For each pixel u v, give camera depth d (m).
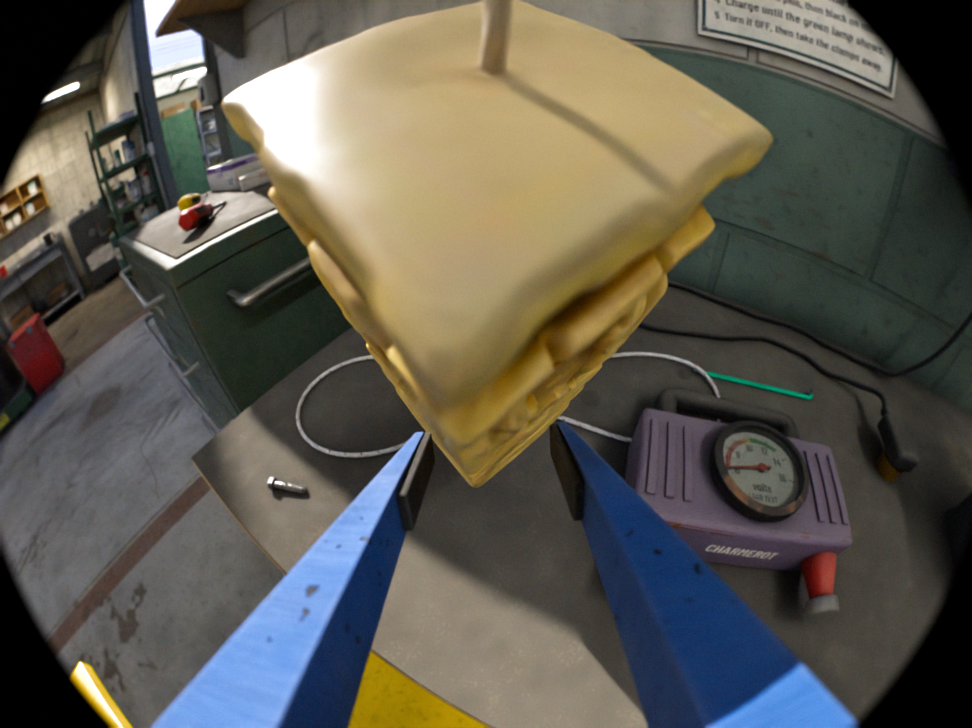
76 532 0.846
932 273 0.235
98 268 2.883
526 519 0.243
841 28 0.156
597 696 0.149
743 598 0.178
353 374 0.361
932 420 0.251
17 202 1.734
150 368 1.685
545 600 0.199
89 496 0.994
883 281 0.297
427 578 0.212
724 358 0.362
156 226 0.568
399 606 0.197
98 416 1.374
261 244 0.447
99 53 1.440
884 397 0.253
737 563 0.191
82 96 1.930
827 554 0.154
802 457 0.188
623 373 0.350
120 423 1.344
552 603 0.197
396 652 0.174
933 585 0.121
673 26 0.284
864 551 0.174
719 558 0.193
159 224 0.576
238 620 0.773
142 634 0.647
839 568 0.172
